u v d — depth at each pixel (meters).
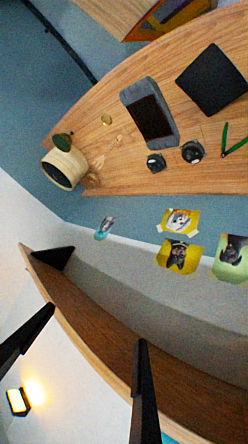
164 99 0.336
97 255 0.632
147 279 0.435
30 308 0.663
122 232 0.632
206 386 0.140
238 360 0.177
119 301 0.437
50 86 0.831
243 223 0.355
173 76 0.278
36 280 0.366
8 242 0.779
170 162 0.539
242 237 0.335
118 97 0.400
